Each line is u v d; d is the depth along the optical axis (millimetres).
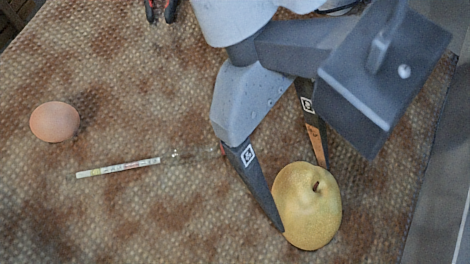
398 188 455
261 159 452
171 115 460
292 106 478
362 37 181
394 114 160
